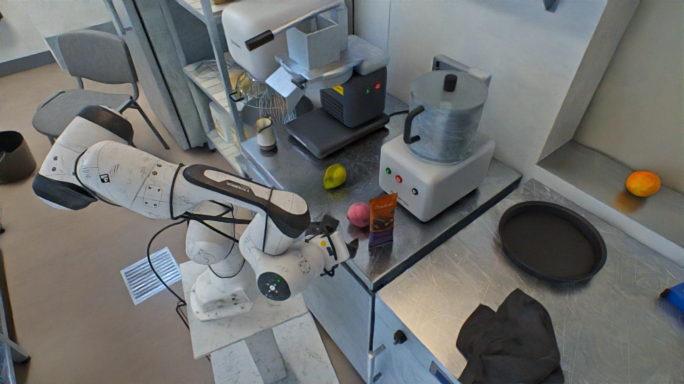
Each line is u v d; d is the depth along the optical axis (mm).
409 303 1008
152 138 3003
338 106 1394
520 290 1019
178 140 2721
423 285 1044
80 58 2531
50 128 2368
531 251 1108
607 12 962
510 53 1184
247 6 1494
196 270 1312
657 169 1222
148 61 2287
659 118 1156
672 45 1058
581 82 1121
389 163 1150
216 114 2522
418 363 1017
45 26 3502
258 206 755
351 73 1268
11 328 1959
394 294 1027
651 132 1189
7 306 2043
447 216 1195
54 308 2026
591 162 1283
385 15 1535
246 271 1155
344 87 1310
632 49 1132
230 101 1935
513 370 847
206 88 2205
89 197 753
